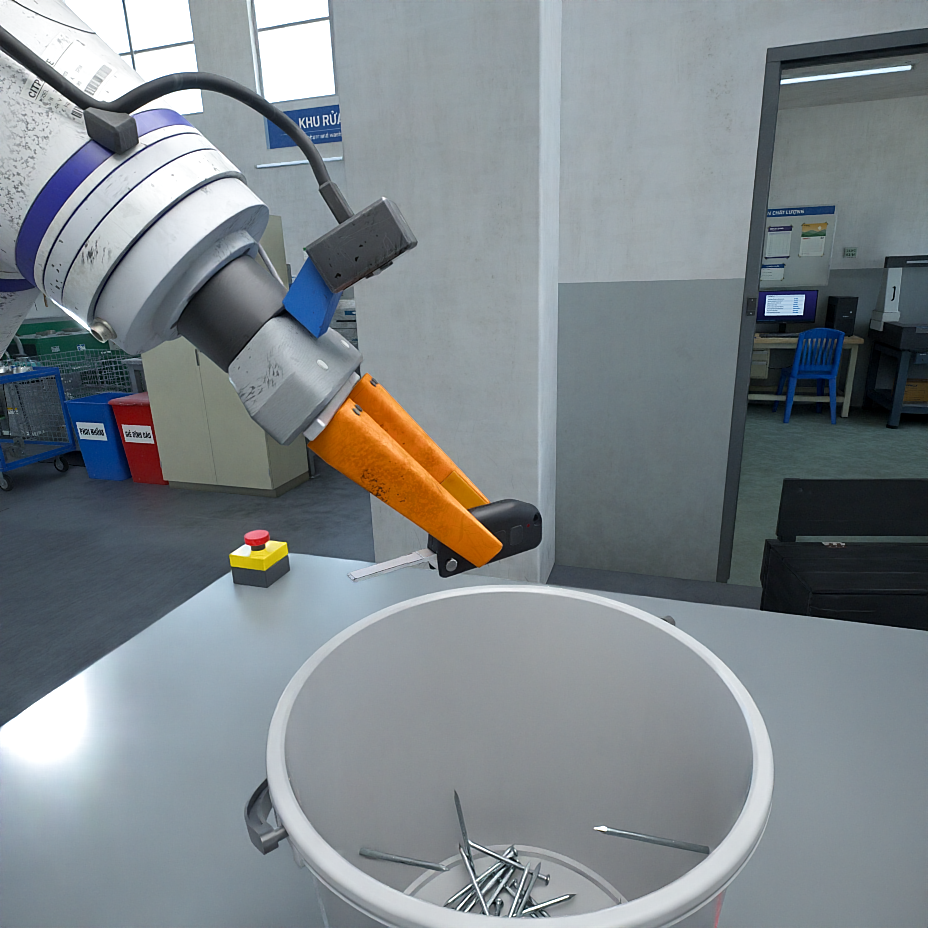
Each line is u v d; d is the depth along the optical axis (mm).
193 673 801
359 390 328
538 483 2585
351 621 912
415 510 296
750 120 2316
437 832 515
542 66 2149
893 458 4585
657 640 435
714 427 2667
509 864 507
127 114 230
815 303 6010
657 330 2626
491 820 530
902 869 513
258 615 936
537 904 480
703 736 396
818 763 625
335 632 885
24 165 228
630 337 2668
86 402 4692
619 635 460
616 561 2980
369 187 2448
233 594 1002
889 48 2142
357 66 2331
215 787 619
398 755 480
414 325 2554
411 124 2330
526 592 488
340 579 1041
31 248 242
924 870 512
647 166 2463
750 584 2826
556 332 2733
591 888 500
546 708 504
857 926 470
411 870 502
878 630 849
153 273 244
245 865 535
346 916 285
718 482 2727
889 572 2128
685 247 2504
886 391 5931
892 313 5563
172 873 530
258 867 533
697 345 2594
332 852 269
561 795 514
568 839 519
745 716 344
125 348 273
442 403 2614
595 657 476
